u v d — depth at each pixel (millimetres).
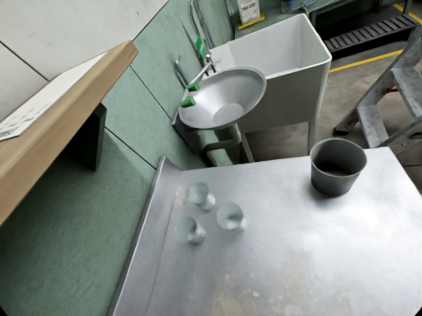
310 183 430
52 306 268
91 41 392
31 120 171
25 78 278
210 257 417
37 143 138
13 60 268
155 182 496
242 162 1582
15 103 263
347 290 304
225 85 671
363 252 324
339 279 315
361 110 1117
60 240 287
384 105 1387
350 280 309
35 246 260
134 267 385
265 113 920
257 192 468
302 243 365
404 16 1661
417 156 1106
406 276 289
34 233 261
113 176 392
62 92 197
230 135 1426
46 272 267
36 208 266
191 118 612
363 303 289
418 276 283
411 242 309
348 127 1296
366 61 1728
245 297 349
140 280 394
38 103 210
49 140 145
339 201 384
